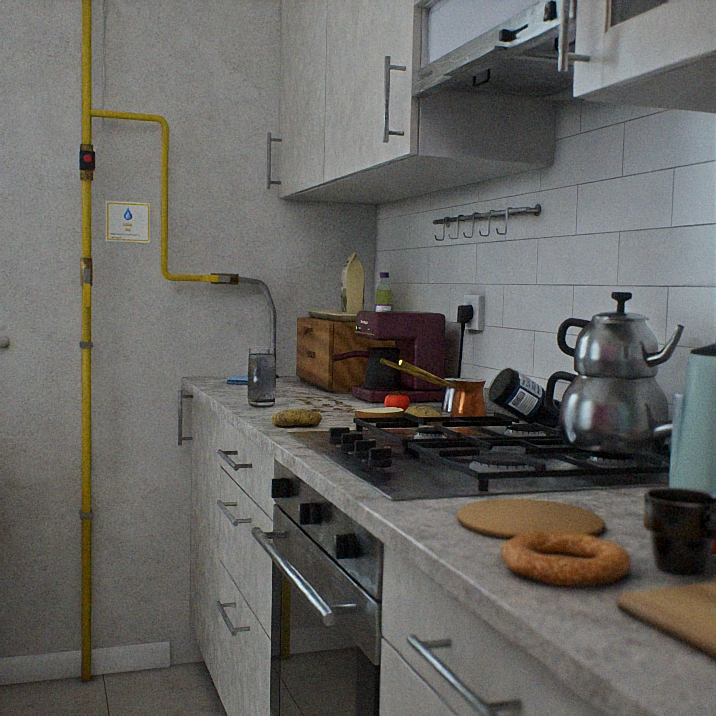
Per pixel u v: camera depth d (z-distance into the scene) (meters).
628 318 1.465
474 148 1.887
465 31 1.668
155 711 2.578
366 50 2.086
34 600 2.747
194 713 2.571
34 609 2.749
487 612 0.883
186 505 2.869
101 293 2.736
